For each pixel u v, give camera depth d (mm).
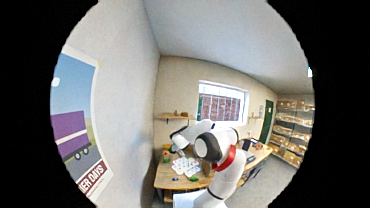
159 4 205
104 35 104
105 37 116
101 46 123
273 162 688
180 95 1134
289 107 725
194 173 632
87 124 122
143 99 713
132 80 463
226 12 214
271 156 991
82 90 97
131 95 479
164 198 554
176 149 675
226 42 591
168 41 728
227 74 1182
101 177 88
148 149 859
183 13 320
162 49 901
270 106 1419
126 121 425
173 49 906
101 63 162
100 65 160
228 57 879
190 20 397
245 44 489
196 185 464
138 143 590
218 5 173
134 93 520
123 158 323
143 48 496
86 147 88
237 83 1210
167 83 1108
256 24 164
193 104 1157
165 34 599
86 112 122
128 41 282
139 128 636
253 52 541
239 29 335
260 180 474
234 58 851
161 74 1091
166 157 899
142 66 575
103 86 209
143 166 613
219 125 1271
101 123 204
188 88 1138
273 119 1472
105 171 134
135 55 417
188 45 796
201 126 325
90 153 98
